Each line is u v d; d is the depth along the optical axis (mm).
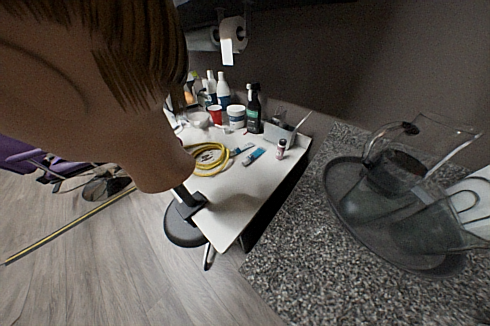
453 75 224
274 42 429
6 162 623
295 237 212
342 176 319
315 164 356
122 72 84
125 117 118
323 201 267
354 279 168
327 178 312
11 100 64
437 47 220
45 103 67
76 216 971
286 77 473
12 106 65
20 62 54
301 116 521
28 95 61
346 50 323
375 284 163
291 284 165
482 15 175
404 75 276
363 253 193
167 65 107
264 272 173
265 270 175
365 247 200
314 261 186
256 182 419
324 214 245
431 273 156
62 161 866
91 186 1186
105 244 846
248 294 715
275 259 187
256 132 644
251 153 507
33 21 52
